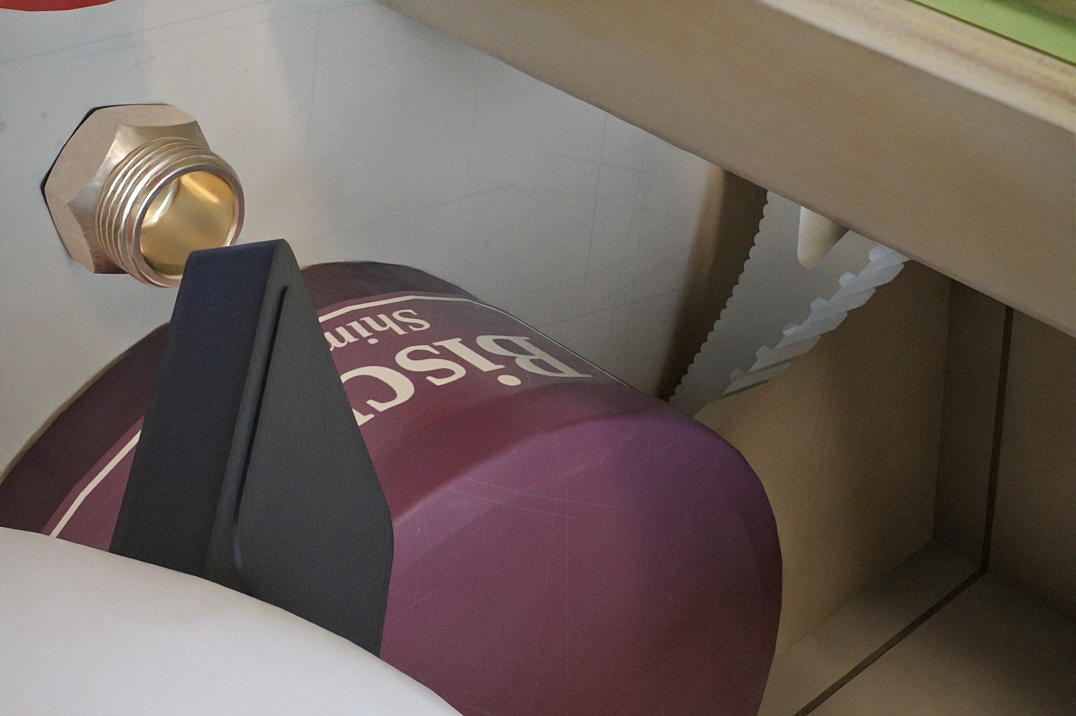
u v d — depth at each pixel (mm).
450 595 399
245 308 94
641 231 525
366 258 464
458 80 460
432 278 471
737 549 461
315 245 452
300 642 73
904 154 317
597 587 430
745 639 480
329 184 447
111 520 402
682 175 527
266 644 72
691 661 468
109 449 412
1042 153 285
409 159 460
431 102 457
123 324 425
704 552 453
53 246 405
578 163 498
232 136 424
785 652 665
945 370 658
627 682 453
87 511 406
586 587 428
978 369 647
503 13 383
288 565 92
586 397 419
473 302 459
